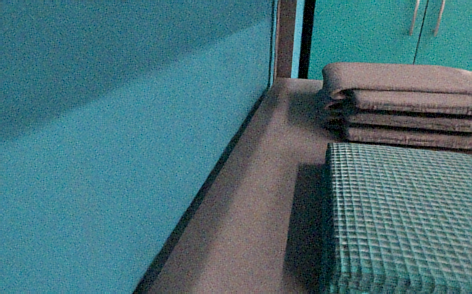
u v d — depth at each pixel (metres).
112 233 0.199
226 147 0.443
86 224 0.174
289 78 0.750
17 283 0.135
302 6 1.470
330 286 0.212
